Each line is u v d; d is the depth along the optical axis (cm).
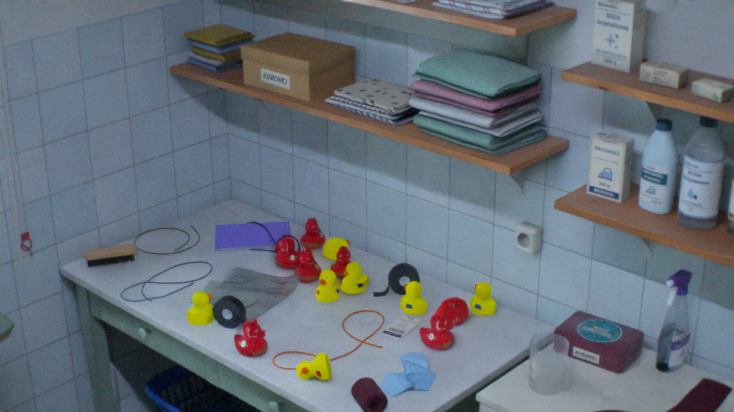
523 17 249.3
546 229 284.6
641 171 245.0
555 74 267.2
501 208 293.0
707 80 223.9
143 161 342.8
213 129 360.0
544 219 284.0
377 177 322.1
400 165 314.1
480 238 301.7
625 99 255.4
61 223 326.9
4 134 303.4
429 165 306.3
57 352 339.5
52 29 305.1
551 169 277.3
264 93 306.8
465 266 308.9
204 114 355.3
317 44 309.6
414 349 281.4
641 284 268.9
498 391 255.8
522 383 258.5
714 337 258.5
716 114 216.0
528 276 293.9
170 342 303.3
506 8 245.7
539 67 269.8
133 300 306.5
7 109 302.2
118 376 360.7
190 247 336.3
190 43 329.8
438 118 268.9
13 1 293.5
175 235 345.2
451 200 304.7
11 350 326.5
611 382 257.7
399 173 315.4
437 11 254.8
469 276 309.0
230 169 369.6
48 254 326.7
